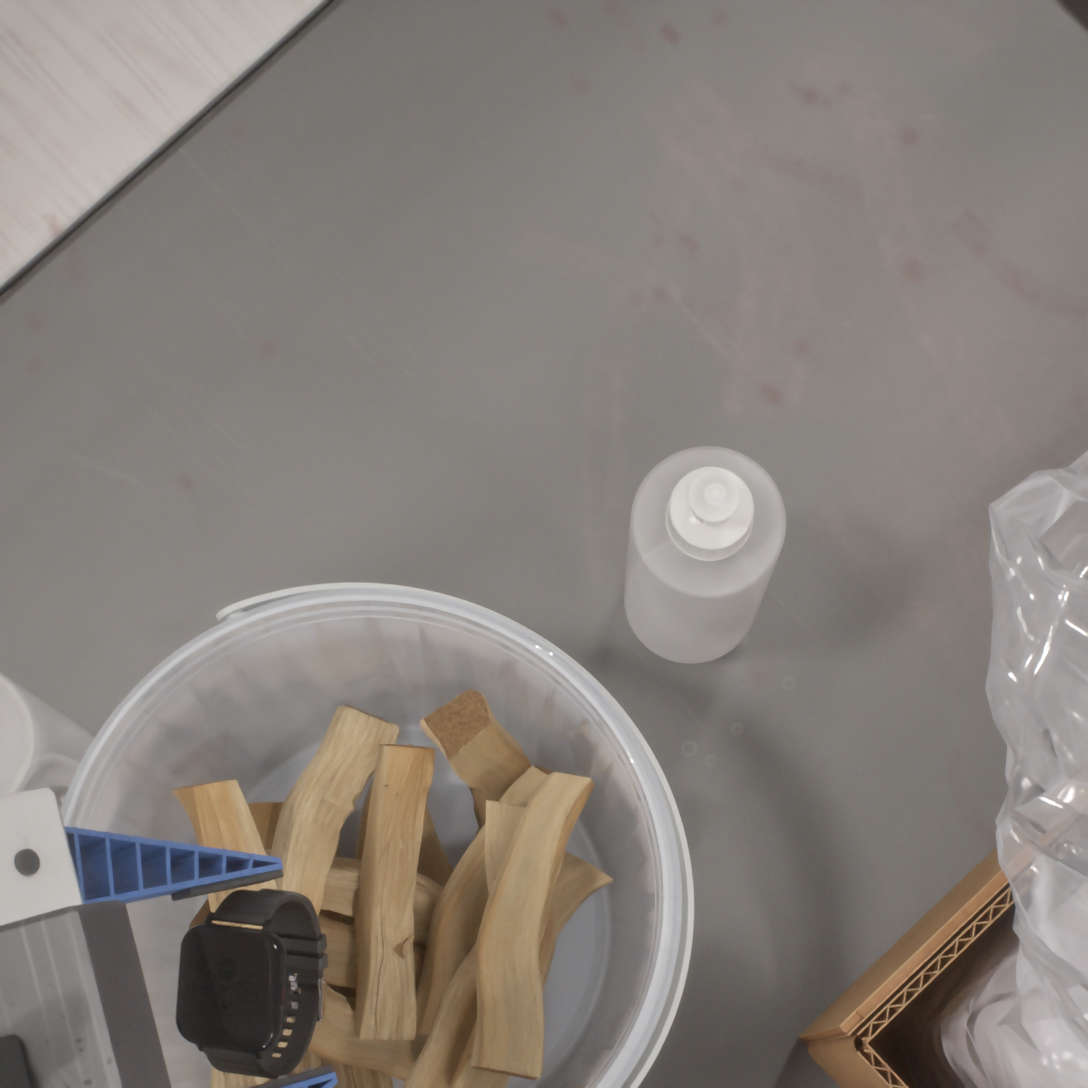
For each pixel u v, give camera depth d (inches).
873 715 39.08
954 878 38.80
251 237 39.91
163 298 39.80
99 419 39.57
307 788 35.97
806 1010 38.57
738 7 40.35
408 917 35.76
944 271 39.88
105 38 40.26
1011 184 40.04
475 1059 33.99
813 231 39.95
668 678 39.14
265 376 39.66
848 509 39.45
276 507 39.43
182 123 40.15
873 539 39.40
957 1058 34.48
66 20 40.29
